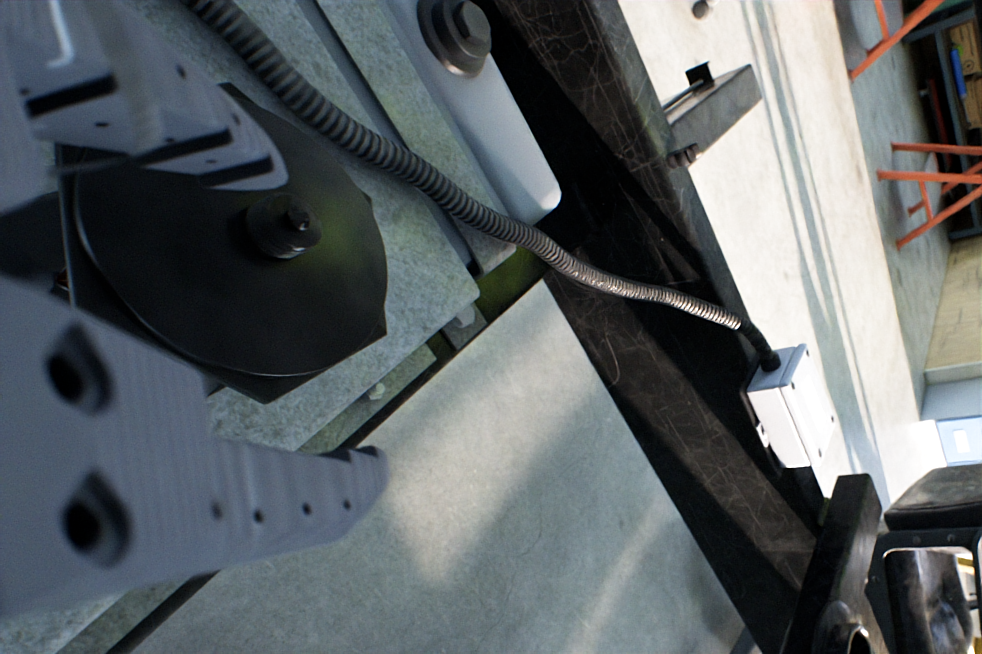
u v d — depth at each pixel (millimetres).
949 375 3932
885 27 3066
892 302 3507
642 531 1482
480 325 530
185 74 81
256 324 182
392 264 379
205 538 53
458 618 1049
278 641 818
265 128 189
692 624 1618
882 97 3749
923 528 1357
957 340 4101
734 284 709
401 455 990
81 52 64
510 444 1176
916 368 3829
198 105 82
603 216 657
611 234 668
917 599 1429
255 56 310
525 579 1176
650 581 1490
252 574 801
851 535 820
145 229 162
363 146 354
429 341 491
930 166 3660
